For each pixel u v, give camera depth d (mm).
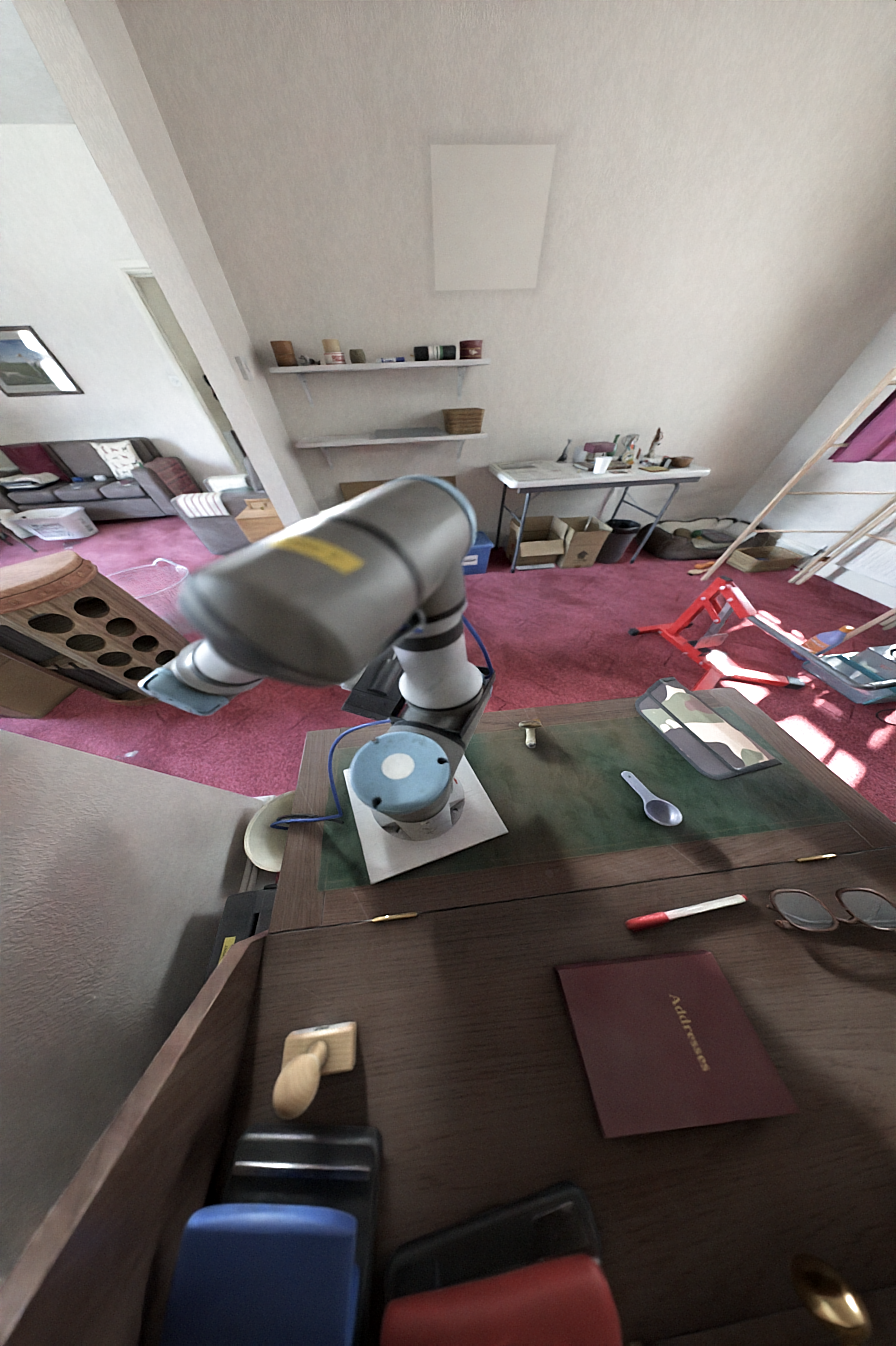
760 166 1252
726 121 1163
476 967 314
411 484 167
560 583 2194
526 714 545
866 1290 199
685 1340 188
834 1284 184
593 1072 257
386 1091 261
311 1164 229
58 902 437
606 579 2215
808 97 1141
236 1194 222
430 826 352
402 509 147
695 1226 216
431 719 310
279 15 941
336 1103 257
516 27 990
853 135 1216
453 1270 204
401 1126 248
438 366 1568
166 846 617
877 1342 179
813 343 1750
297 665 115
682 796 432
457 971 312
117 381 3000
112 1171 173
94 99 809
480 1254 208
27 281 2465
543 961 315
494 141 1146
